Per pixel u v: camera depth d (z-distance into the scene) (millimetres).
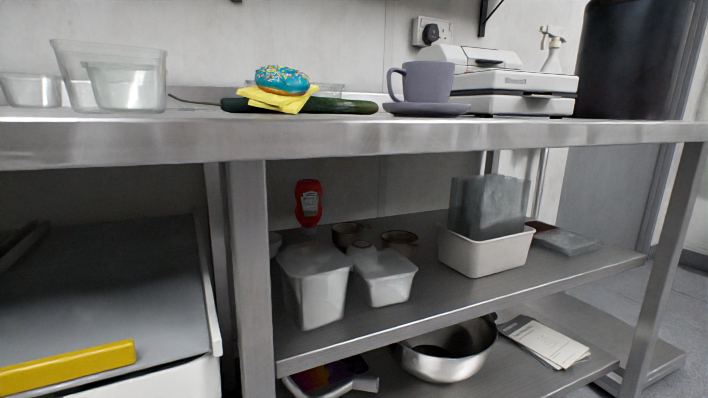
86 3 788
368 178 1215
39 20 761
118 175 893
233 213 372
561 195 1711
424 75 518
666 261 876
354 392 853
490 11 1268
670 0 703
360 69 1107
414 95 535
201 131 311
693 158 811
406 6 1123
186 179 964
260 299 408
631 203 2124
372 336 563
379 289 703
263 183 377
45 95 775
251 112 597
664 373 1215
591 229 2002
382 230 1046
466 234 885
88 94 807
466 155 1384
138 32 841
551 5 1388
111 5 807
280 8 964
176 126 301
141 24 840
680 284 1948
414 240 882
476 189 1452
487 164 1369
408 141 408
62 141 270
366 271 771
